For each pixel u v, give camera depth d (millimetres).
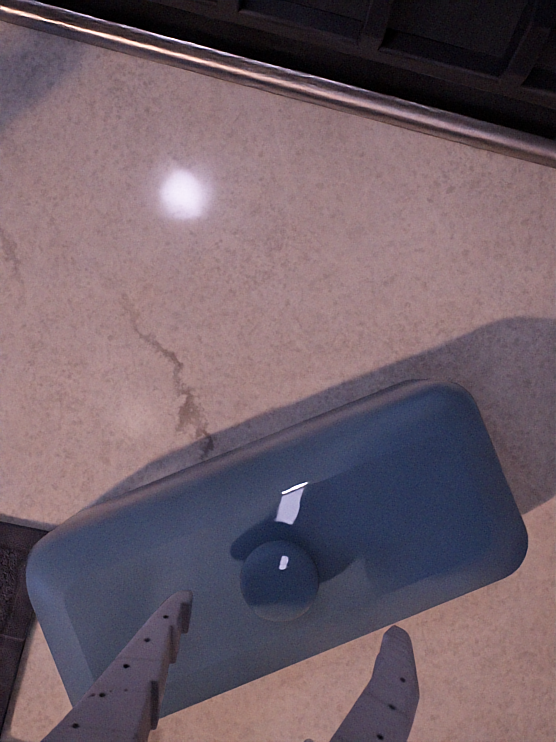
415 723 256
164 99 258
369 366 257
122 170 257
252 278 257
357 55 235
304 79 251
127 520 207
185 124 258
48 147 257
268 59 251
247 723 255
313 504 204
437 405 208
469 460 206
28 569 210
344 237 258
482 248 258
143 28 250
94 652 203
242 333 257
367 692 152
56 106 258
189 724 255
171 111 258
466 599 256
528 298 258
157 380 256
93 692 143
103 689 144
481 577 207
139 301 257
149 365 256
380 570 204
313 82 251
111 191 257
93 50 258
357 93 251
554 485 257
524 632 256
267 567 187
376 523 204
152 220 257
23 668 254
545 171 259
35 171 257
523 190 259
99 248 257
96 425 256
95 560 204
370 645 256
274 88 254
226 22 251
